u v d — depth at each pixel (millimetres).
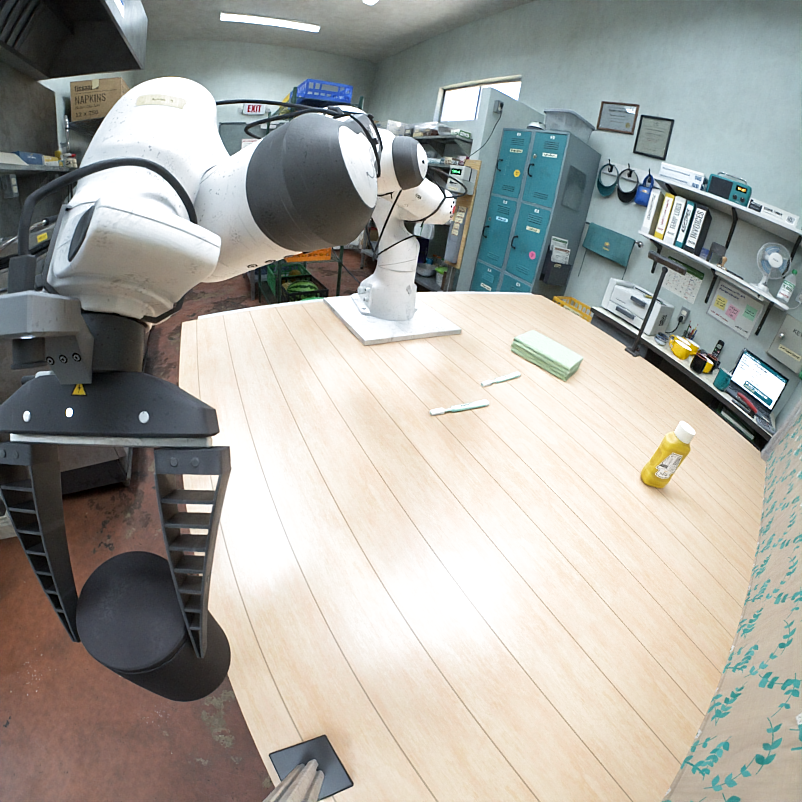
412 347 860
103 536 929
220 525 389
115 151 105
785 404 1053
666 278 1629
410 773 186
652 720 207
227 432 528
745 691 170
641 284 1811
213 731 545
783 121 637
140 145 111
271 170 151
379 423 607
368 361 773
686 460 641
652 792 138
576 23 1281
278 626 301
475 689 266
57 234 94
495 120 1831
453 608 350
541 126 1741
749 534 445
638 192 1549
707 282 1383
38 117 788
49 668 476
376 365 764
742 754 109
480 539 437
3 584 586
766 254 945
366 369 745
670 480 575
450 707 249
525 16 1553
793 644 157
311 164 152
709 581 364
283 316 916
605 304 1687
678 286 1568
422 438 592
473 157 2030
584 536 451
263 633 290
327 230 186
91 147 102
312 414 600
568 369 824
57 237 98
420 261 3625
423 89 2968
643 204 1556
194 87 131
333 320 929
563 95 1711
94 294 115
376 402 655
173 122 123
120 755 388
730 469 633
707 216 1138
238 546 372
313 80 1311
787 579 248
